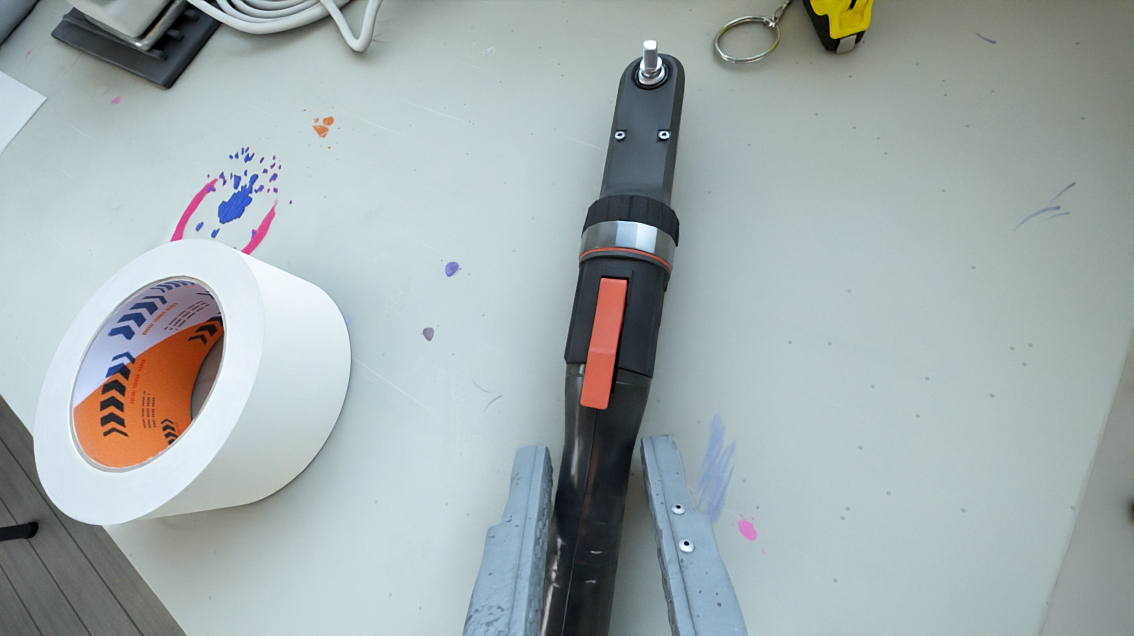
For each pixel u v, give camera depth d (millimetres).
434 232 219
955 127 171
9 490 1313
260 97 289
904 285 158
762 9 211
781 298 168
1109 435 207
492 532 118
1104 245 147
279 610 179
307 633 173
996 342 146
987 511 133
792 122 189
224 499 173
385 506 181
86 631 1100
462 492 175
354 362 207
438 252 214
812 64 195
